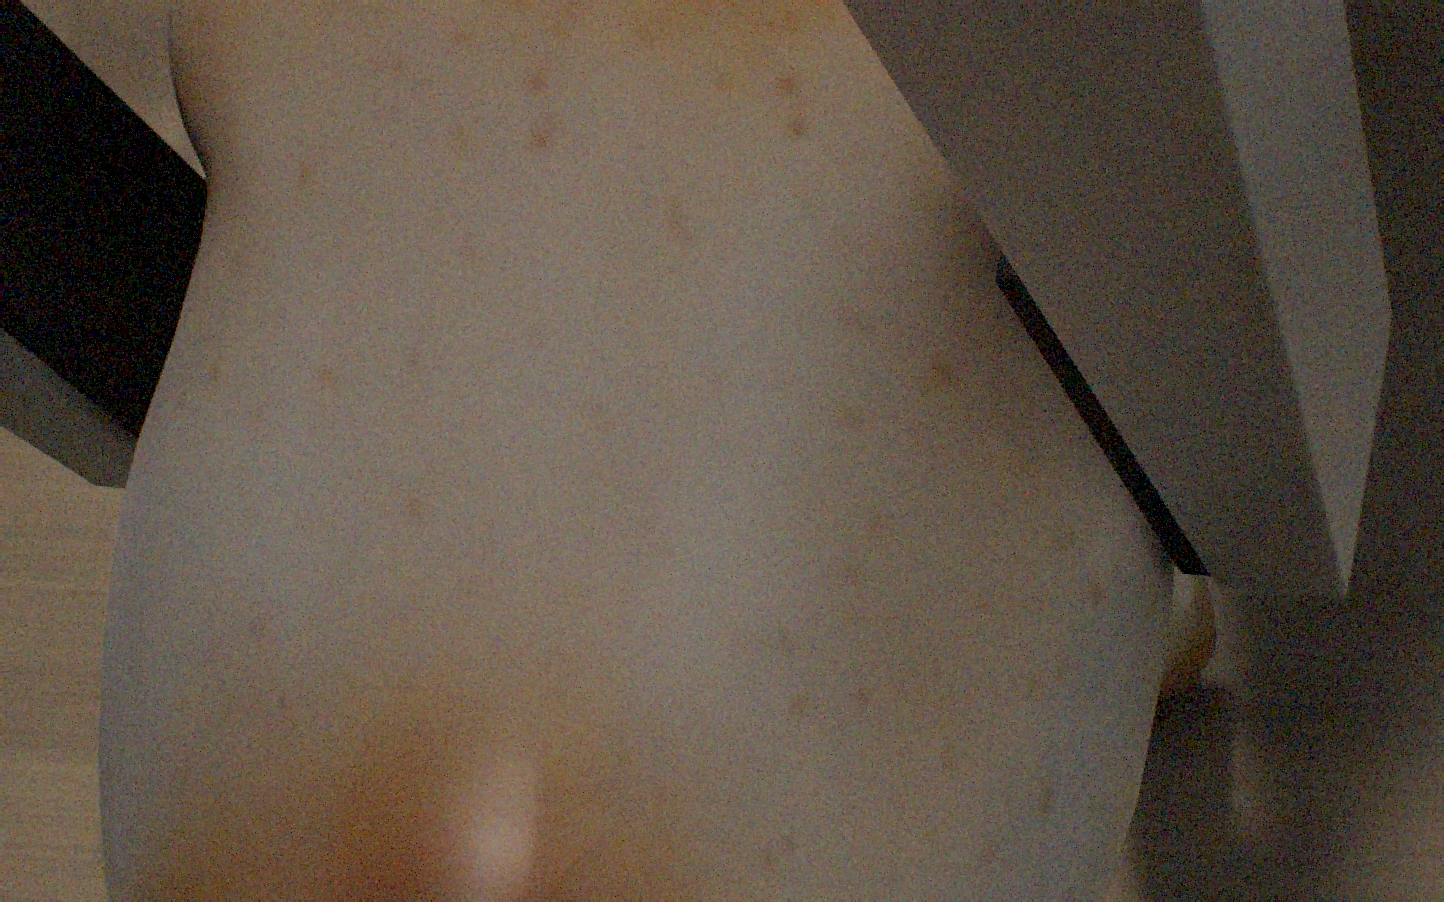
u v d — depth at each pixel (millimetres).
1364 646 267
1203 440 147
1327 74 139
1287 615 269
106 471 186
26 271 167
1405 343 276
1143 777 266
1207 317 135
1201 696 268
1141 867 264
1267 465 148
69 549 288
